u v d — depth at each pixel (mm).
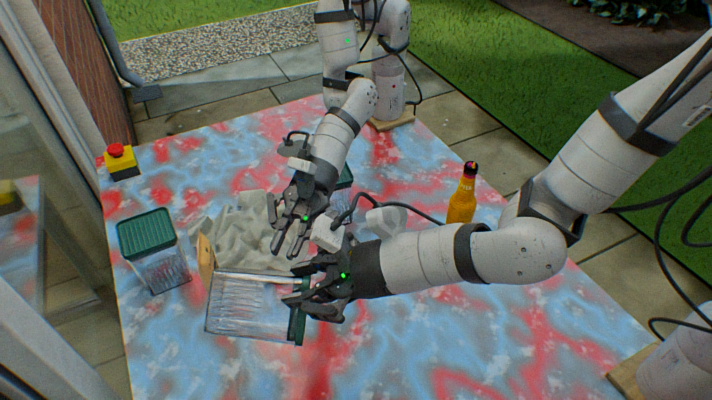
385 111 1278
